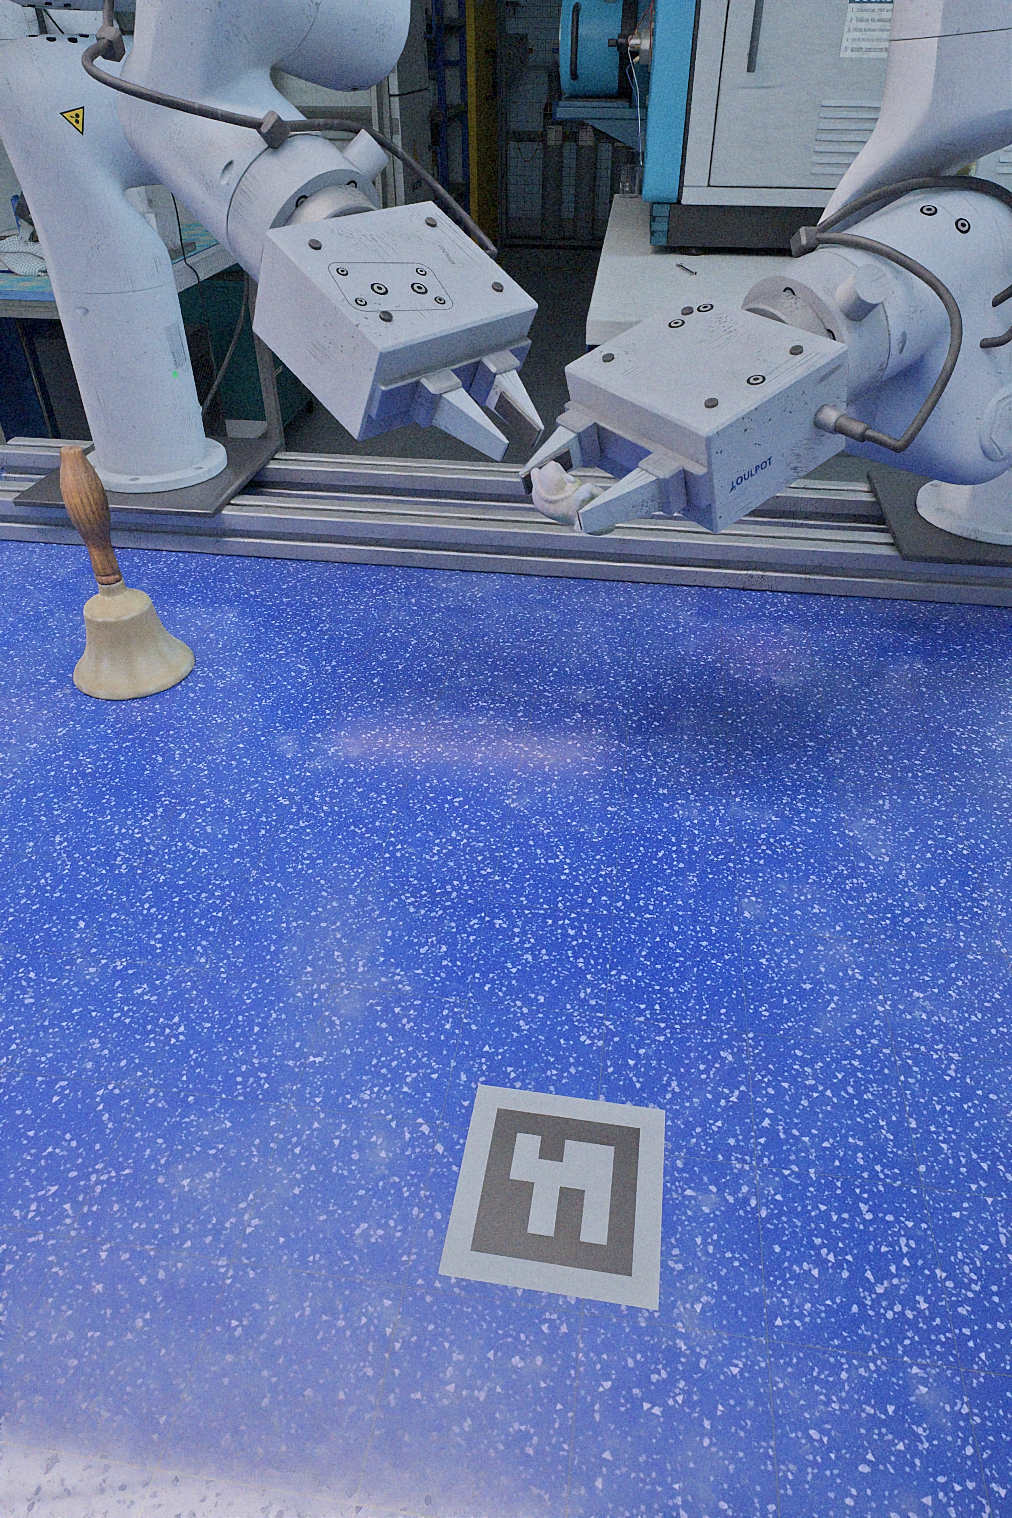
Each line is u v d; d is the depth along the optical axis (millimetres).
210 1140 392
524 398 463
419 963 467
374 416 441
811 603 765
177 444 825
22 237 1997
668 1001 449
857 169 489
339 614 747
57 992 452
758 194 1465
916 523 778
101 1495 297
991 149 463
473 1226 364
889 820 554
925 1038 433
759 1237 361
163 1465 303
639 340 468
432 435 3442
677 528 784
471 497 891
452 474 876
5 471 941
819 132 1406
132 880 512
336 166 454
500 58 5795
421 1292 345
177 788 574
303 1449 307
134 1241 359
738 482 430
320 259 431
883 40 1334
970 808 563
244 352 2959
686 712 641
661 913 494
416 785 577
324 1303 342
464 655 699
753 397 412
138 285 746
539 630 728
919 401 511
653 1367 326
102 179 699
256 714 637
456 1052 426
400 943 477
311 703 648
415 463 898
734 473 426
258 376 2999
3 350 2664
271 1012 443
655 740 616
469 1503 295
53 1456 305
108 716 634
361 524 794
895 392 523
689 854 530
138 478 824
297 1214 367
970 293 473
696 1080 415
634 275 1424
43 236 725
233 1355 328
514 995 452
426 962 467
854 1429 312
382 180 3522
